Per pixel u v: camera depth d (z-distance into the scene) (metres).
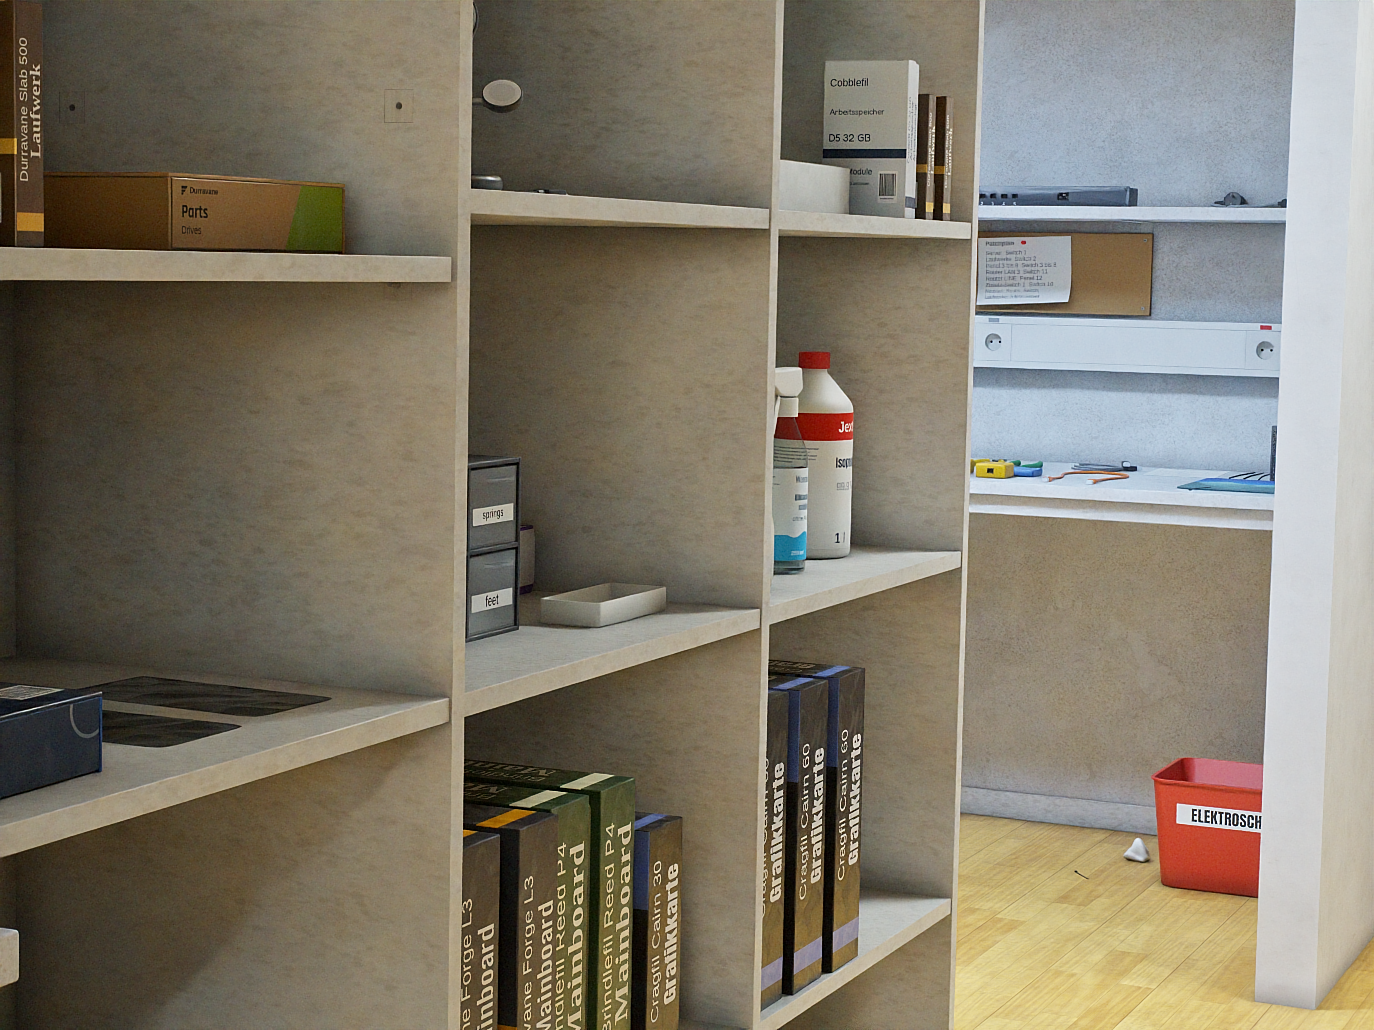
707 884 2.474
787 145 3.007
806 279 3.010
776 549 2.694
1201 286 5.551
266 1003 1.993
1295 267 4.278
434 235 1.881
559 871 2.120
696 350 2.437
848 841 2.686
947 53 2.919
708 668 2.457
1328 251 4.254
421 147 1.880
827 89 2.767
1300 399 4.291
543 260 2.497
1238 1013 4.328
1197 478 5.338
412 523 1.907
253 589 1.970
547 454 2.512
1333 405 4.269
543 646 2.165
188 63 1.958
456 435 1.888
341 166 1.909
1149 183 5.581
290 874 1.975
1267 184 5.477
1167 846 5.183
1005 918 4.922
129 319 1.999
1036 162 5.681
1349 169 4.230
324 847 1.961
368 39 1.892
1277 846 4.363
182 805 2.012
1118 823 5.709
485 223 2.423
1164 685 5.650
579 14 2.462
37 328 2.036
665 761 2.483
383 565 1.920
